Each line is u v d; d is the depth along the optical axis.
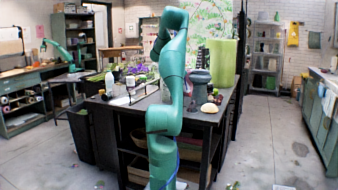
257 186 1.737
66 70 3.607
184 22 0.758
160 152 0.606
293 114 3.319
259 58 4.313
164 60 0.670
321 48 3.931
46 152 2.283
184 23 0.756
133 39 5.857
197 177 1.429
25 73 2.663
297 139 2.497
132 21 5.714
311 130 2.433
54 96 3.715
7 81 2.431
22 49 2.848
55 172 1.935
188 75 1.365
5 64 2.875
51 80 2.805
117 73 2.006
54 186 1.731
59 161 2.129
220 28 2.301
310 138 2.488
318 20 3.803
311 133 2.413
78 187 1.752
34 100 2.852
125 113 1.406
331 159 1.658
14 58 3.014
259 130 2.823
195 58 2.511
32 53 3.233
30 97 2.792
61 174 1.914
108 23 5.295
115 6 5.323
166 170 0.626
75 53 3.940
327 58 3.556
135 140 1.512
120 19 5.612
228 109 1.732
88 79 2.108
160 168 0.623
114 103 1.409
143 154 1.438
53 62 3.474
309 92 2.784
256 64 4.383
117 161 1.562
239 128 2.916
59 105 3.474
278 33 3.964
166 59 0.668
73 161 2.149
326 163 1.730
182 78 0.654
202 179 1.280
